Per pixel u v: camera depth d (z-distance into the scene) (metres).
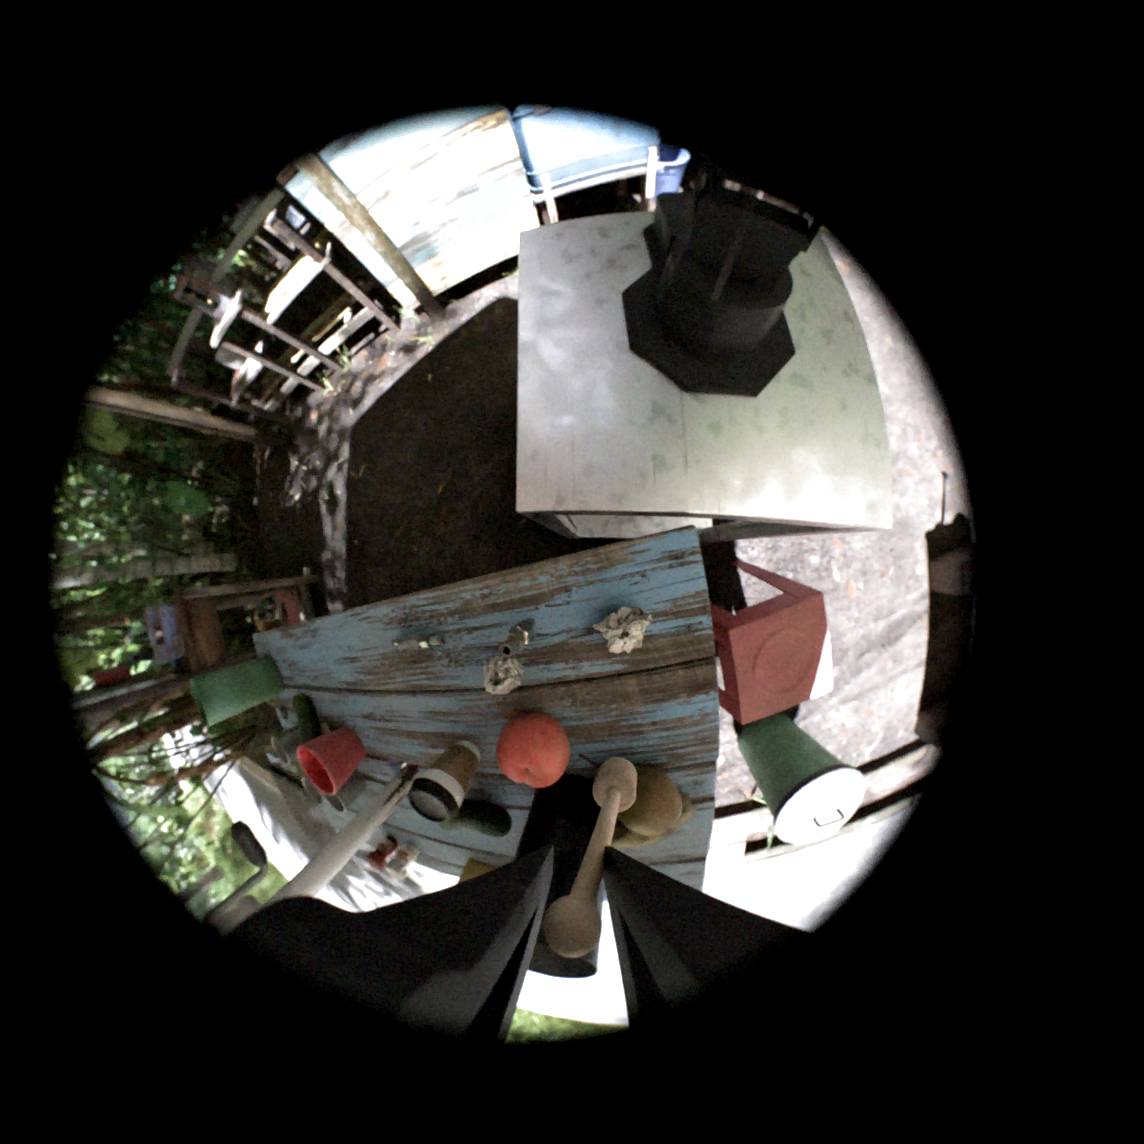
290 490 1.514
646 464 0.246
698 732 0.241
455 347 1.039
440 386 1.080
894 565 0.533
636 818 0.198
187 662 0.736
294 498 1.500
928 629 0.460
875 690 0.576
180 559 1.344
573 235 0.228
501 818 0.290
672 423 0.232
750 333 0.152
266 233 1.004
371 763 0.420
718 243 0.107
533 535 1.012
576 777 0.280
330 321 0.968
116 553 0.885
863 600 0.601
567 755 0.241
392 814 0.427
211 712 0.332
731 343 0.172
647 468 0.246
